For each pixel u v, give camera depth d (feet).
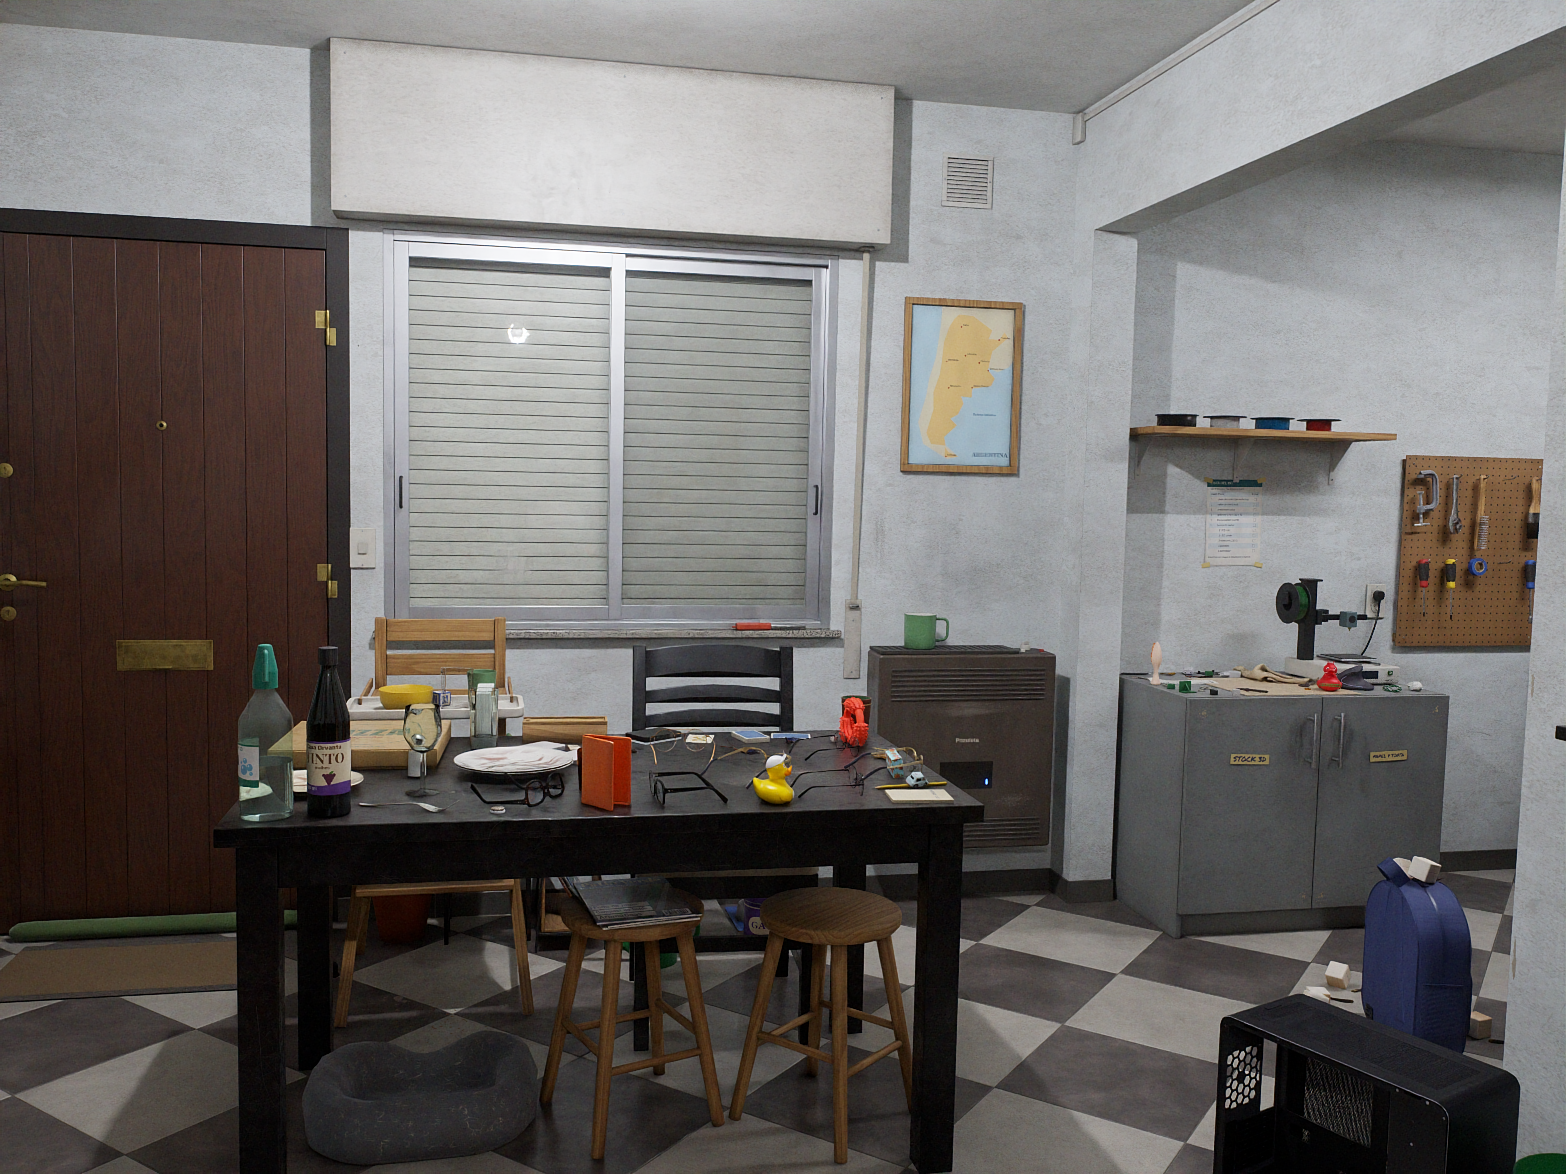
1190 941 13.000
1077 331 13.975
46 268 12.059
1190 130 11.686
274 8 11.320
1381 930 10.829
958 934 8.358
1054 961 12.361
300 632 12.777
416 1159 8.433
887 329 13.727
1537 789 7.733
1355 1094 8.046
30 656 12.301
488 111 12.331
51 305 12.093
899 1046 9.161
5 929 12.452
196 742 12.665
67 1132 8.756
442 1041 10.307
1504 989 11.884
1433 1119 6.920
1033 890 14.570
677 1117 9.141
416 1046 10.206
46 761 12.404
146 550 12.431
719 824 7.876
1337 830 13.261
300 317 12.541
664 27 11.589
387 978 11.593
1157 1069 10.069
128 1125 8.868
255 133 12.326
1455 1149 6.869
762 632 13.603
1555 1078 7.592
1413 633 15.235
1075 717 13.991
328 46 12.280
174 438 12.401
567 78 12.452
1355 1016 7.988
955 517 14.049
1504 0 8.016
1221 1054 8.026
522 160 12.430
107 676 12.452
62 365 12.153
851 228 13.130
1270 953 12.703
